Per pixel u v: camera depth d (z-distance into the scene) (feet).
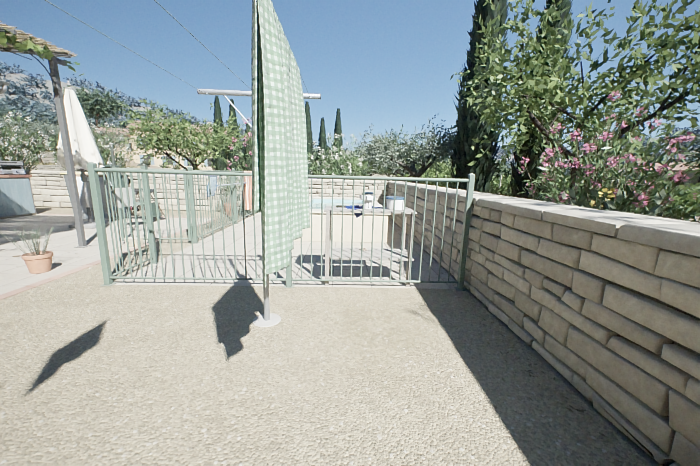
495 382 5.573
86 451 4.059
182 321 7.462
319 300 8.867
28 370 5.613
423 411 4.839
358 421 4.608
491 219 8.449
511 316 7.390
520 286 7.010
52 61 12.467
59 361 5.874
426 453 4.124
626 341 4.610
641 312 4.267
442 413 4.812
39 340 6.557
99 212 9.147
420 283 10.462
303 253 13.882
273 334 6.966
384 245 15.889
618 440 4.458
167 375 5.525
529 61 16.670
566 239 5.617
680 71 17.218
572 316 5.444
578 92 13.853
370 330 7.257
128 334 6.834
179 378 5.452
